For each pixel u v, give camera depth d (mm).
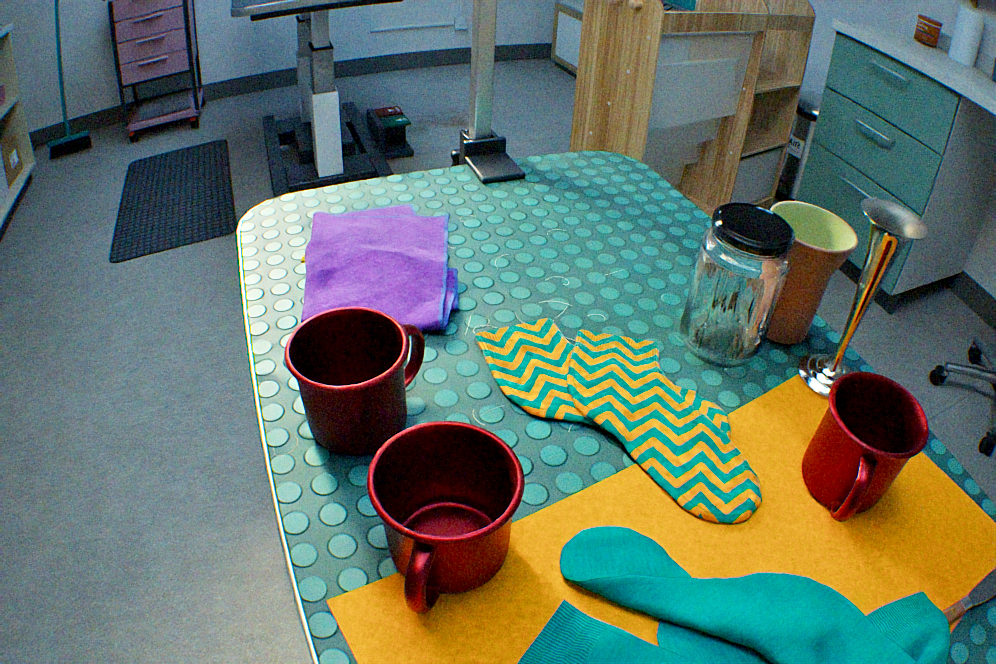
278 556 1231
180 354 1679
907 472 472
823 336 615
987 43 1686
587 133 1952
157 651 1007
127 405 1509
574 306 629
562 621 372
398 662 346
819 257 517
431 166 2625
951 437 1564
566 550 415
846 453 412
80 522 1206
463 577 370
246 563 1207
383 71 3633
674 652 356
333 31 3353
